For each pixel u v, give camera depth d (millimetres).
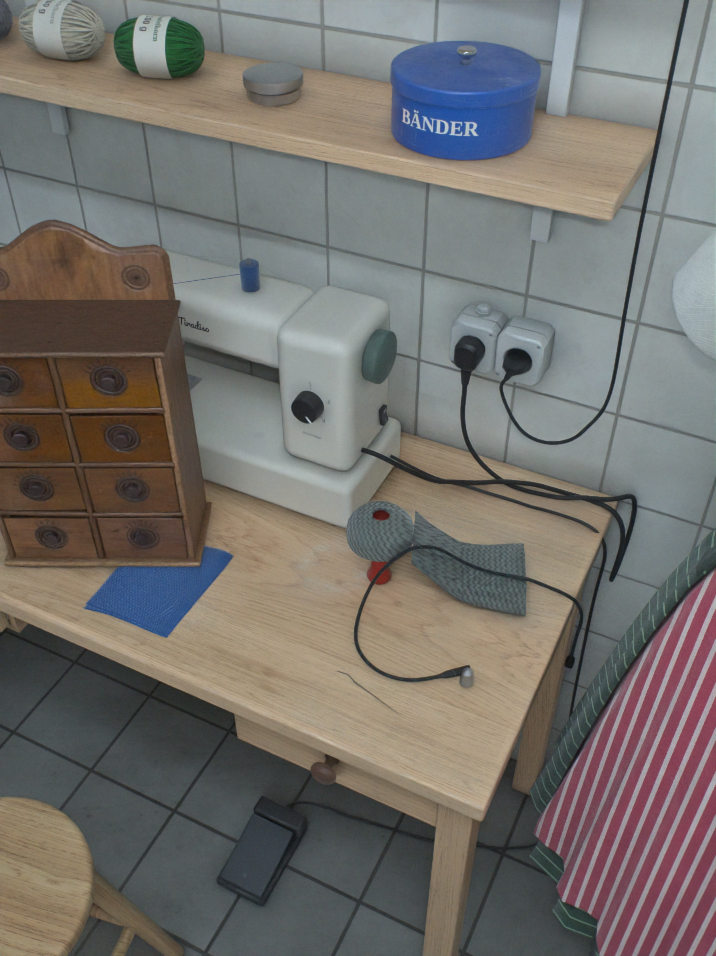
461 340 1311
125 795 1910
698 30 1014
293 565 1331
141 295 1178
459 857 1208
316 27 1203
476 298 1338
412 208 1298
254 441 1395
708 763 949
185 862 1807
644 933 1081
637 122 1099
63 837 1368
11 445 1199
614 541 1494
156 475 1225
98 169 1507
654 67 1055
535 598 1286
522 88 994
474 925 1720
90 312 1161
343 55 1210
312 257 1423
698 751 964
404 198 1294
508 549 1308
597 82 1092
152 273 1158
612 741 1079
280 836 1793
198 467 1343
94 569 1326
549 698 1695
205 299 1282
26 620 1289
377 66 1198
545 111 1128
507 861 1808
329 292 1288
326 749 1136
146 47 1164
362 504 1383
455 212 1272
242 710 1171
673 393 1290
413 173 1036
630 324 1256
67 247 1138
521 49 1107
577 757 1192
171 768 1954
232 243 1476
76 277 1164
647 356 1274
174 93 1171
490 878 1784
